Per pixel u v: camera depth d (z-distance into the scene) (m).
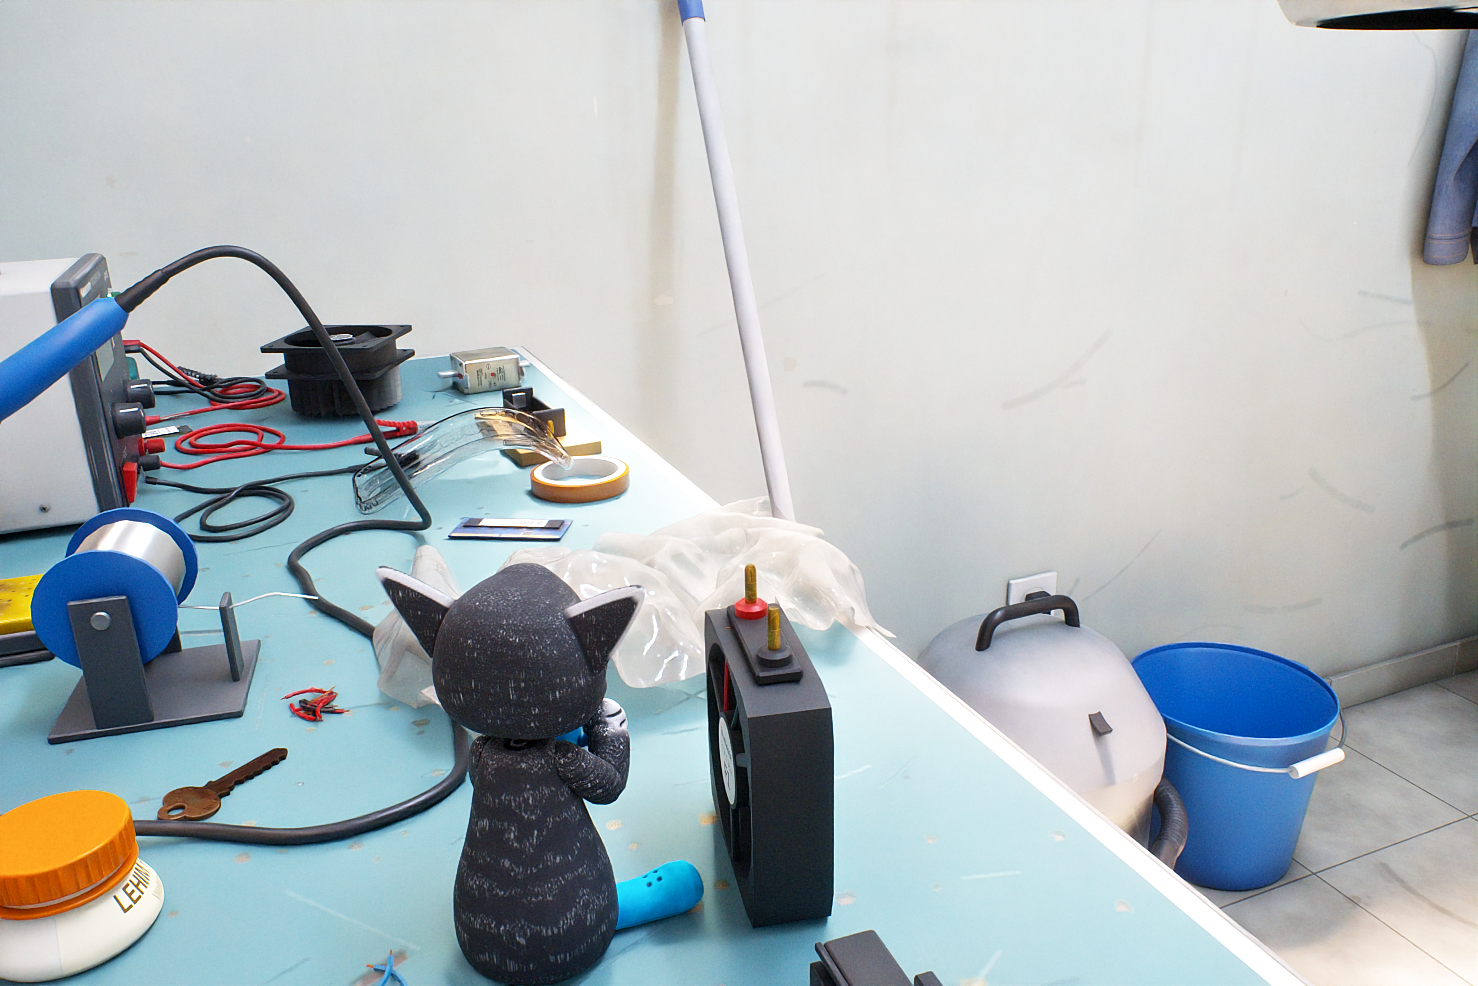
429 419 0.933
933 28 1.416
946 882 0.381
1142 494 1.786
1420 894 1.648
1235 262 1.719
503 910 0.331
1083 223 1.590
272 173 1.179
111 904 0.356
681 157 1.341
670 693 0.504
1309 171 1.722
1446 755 1.977
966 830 0.407
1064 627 1.456
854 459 1.559
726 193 1.237
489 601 0.316
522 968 0.334
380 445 0.621
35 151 1.094
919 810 0.419
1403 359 1.926
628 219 1.338
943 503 1.640
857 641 0.546
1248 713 1.803
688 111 1.328
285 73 1.157
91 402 0.683
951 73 1.444
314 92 1.172
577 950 0.337
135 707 0.481
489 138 1.251
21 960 0.344
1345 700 2.122
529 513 0.721
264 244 1.196
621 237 1.342
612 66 1.280
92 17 1.080
